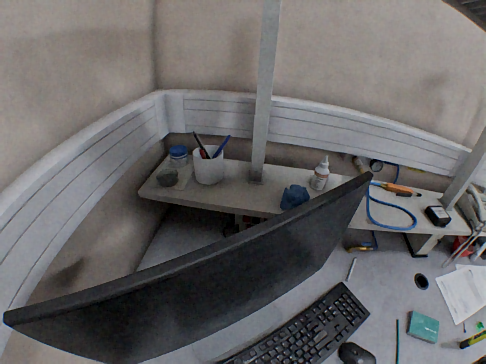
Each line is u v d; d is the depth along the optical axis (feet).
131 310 0.528
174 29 1.342
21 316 0.268
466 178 1.360
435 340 1.078
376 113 1.585
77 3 0.544
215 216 2.391
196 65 1.545
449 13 0.803
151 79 1.560
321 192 1.713
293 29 1.278
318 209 0.833
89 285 1.058
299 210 0.788
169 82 1.657
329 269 1.900
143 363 1.032
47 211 0.613
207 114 1.630
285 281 1.245
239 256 0.683
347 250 2.078
